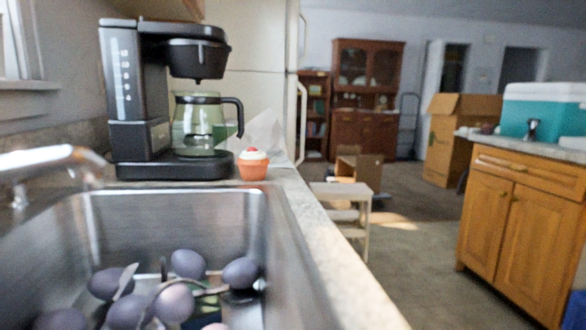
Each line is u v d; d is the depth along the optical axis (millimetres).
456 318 1644
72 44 917
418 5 4734
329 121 5289
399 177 4466
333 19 5073
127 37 622
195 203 649
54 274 534
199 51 643
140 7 1235
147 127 675
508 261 1637
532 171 1500
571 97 1498
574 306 1327
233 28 1538
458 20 5394
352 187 2148
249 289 628
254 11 1534
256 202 657
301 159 1785
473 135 1845
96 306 565
